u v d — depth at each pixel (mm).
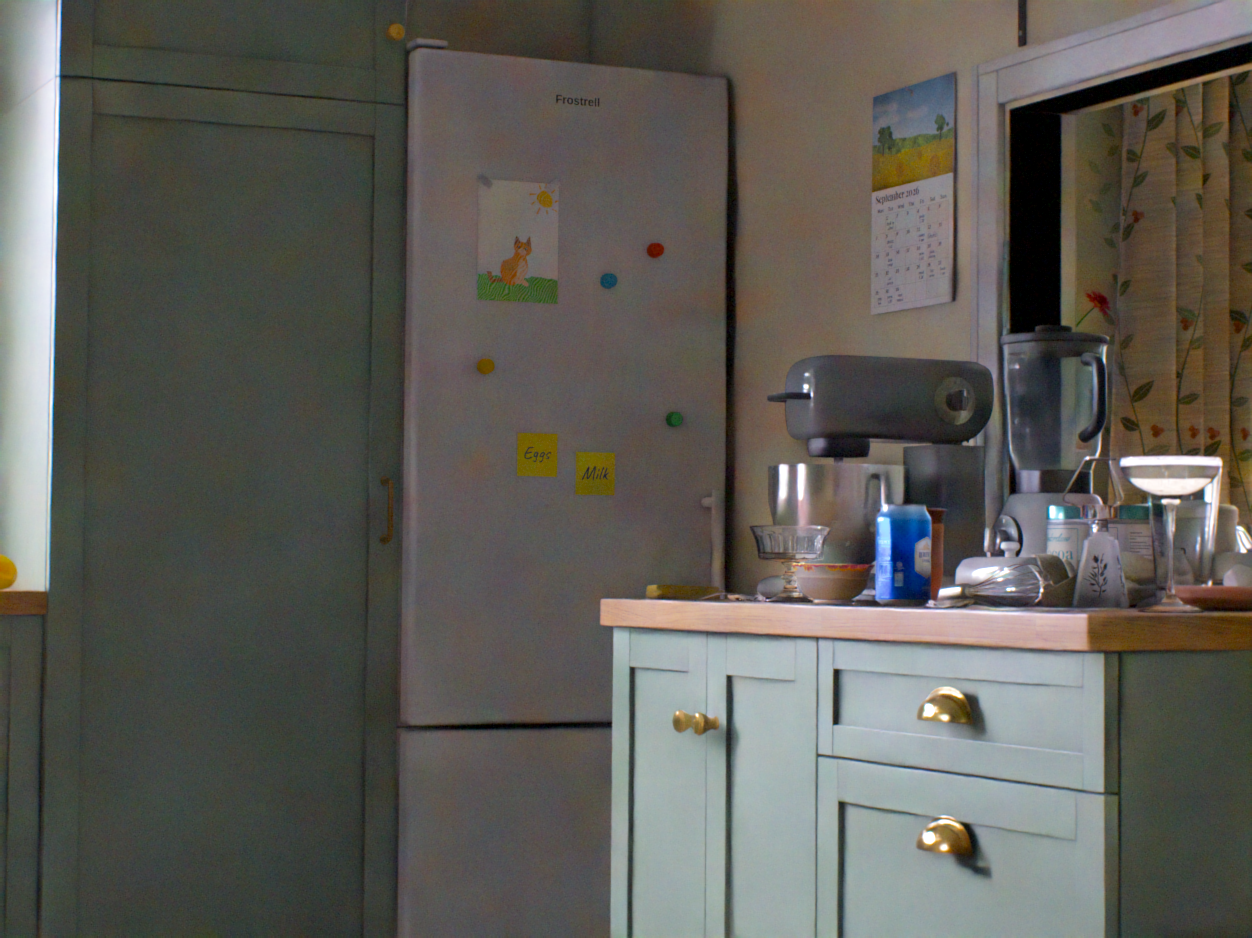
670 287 4690
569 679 4574
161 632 4331
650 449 4659
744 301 4725
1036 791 2778
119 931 4281
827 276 4452
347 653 4466
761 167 4681
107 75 4324
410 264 4502
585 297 4618
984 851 2879
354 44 4517
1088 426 3520
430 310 4494
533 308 4575
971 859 2902
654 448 4663
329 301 4478
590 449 4610
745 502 4699
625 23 5225
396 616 4497
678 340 4692
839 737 3159
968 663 2905
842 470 3659
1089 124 5898
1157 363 5770
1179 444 5820
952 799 2927
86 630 4279
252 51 4439
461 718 4486
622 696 3720
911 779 3007
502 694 4520
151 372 4342
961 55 4087
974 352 3994
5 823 4230
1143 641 2694
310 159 4475
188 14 4395
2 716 4235
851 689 3152
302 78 4466
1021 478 3584
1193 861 2710
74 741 4255
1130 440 5813
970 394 3786
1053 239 3986
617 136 4658
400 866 4460
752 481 4677
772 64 4655
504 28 5302
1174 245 5765
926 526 3142
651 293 4673
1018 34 3935
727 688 3433
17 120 4563
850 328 4376
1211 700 2728
